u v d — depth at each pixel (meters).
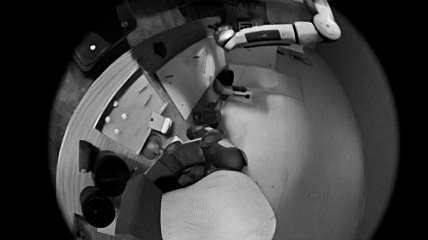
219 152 0.081
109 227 0.168
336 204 0.472
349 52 0.456
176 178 0.113
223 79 0.710
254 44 0.273
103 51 0.196
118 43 0.313
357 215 0.310
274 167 0.715
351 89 0.752
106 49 0.208
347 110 0.801
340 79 1.005
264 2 1.077
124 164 0.208
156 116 0.347
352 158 0.575
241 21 1.964
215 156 0.082
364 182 0.418
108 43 0.190
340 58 0.789
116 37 0.213
